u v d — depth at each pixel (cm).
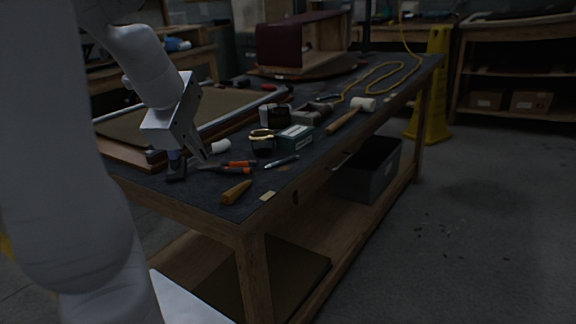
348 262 167.7
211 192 92.3
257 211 83.7
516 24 268.7
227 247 178.4
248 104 139.2
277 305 138.9
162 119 56.1
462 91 370.8
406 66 194.5
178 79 55.5
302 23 169.7
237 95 157.9
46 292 185.0
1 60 22.4
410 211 217.8
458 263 176.5
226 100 156.3
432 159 274.4
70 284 29.7
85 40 297.1
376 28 328.8
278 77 188.4
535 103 289.5
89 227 28.6
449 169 258.6
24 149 24.8
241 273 96.5
